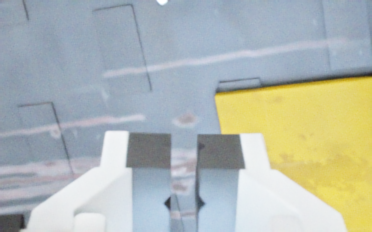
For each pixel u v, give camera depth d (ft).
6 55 1.246
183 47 1.182
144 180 0.454
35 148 1.321
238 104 1.188
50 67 1.242
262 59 1.167
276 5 1.122
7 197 1.391
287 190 0.425
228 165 0.455
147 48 1.194
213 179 0.455
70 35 1.207
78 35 1.205
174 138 1.263
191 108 1.231
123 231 0.460
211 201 0.463
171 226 1.347
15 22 1.210
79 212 0.402
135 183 0.455
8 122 1.310
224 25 1.152
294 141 1.201
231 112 1.197
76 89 1.253
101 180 0.431
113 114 1.263
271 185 0.431
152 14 1.165
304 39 1.139
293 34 1.139
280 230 0.386
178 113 1.240
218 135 0.490
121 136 0.484
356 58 1.134
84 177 0.434
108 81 1.235
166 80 1.215
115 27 1.182
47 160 1.328
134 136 0.485
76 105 1.268
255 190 0.438
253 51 1.164
